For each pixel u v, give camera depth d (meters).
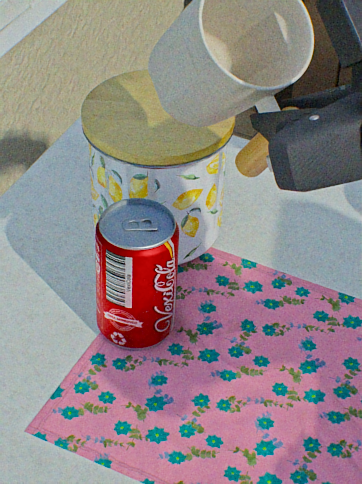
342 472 0.842
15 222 1.046
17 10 1.870
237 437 0.863
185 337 0.941
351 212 1.076
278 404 0.890
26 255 1.012
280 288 0.991
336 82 2.241
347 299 0.984
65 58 2.024
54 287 0.982
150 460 0.843
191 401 0.889
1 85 1.842
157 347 0.931
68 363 0.915
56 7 1.912
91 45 2.105
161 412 0.879
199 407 0.884
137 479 0.830
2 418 0.869
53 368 0.911
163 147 0.913
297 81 2.277
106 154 0.923
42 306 0.964
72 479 0.828
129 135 0.925
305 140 0.626
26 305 0.964
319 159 0.629
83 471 0.834
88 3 2.037
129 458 0.844
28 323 0.948
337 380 0.911
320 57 2.217
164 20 2.395
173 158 0.907
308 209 1.077
